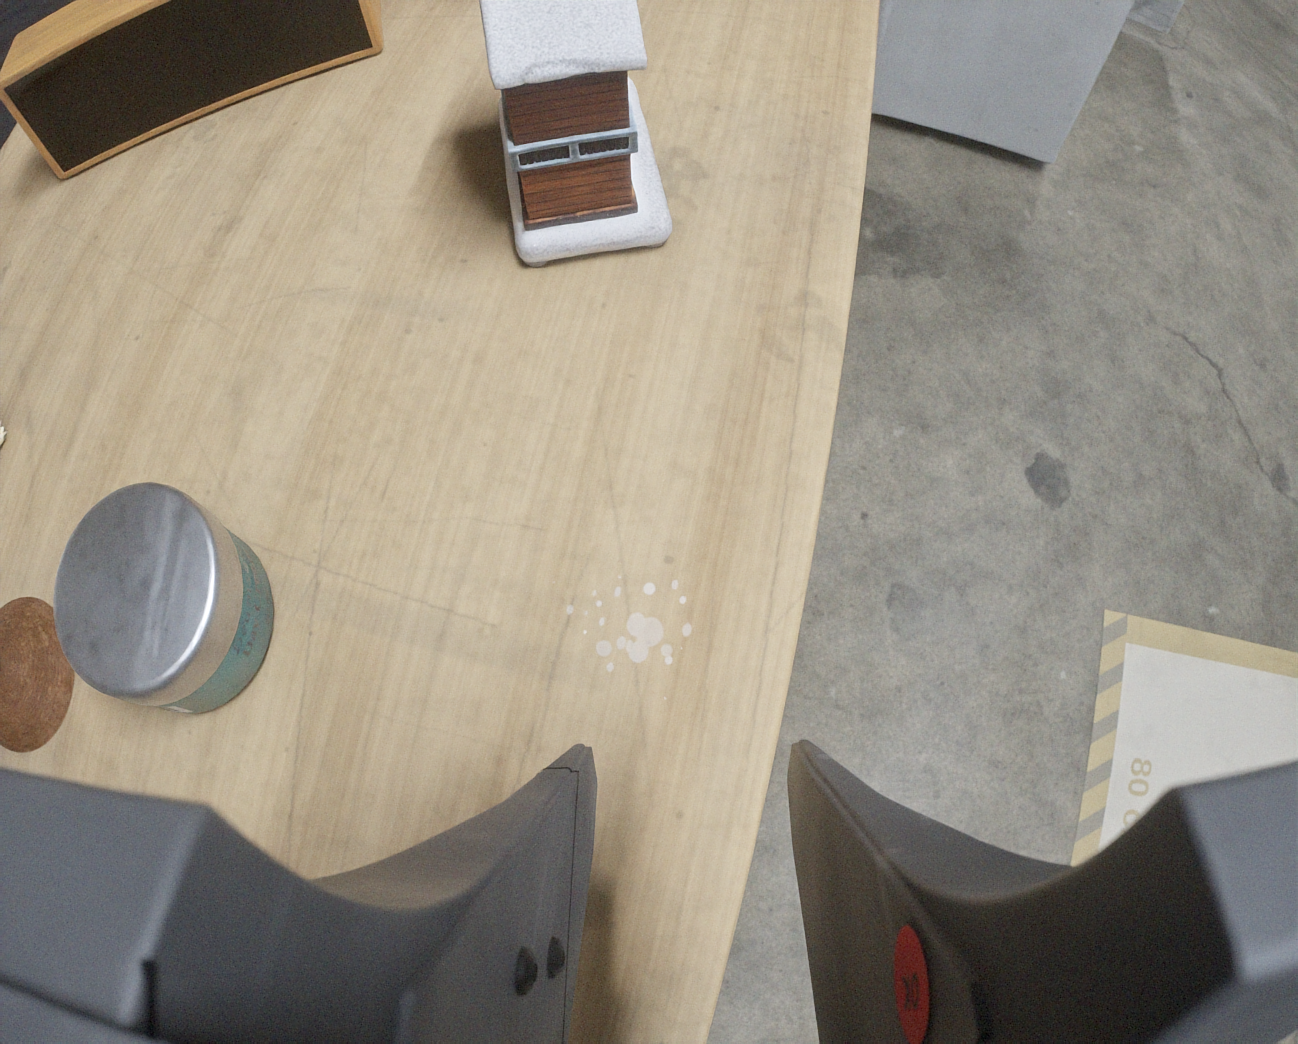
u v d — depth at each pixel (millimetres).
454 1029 61
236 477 279
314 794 247
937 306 1282
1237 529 1169
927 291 1290
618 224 291
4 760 247
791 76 333
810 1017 977
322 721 254
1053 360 1255
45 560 270
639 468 278
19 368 297
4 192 332
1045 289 1296
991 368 1249
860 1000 85
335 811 246
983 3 1048
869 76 334
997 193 1358
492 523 273
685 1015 227
